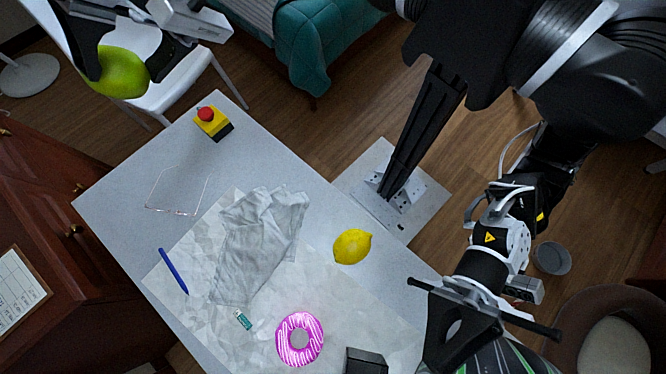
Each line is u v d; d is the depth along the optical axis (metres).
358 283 0.583
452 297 0.314
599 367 1.117
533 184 0.358
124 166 0.687
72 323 0.569
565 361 1.075
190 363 1.182
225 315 0.562
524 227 0.328
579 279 1.294
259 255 0.572
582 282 1.289
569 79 0.248
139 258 0.605
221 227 0.629
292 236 0.619
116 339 0.762
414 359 0.532
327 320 0.558
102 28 0.263
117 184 0.669
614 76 0.221
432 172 1.498
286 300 0.572
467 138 1.573
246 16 1.240
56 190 0.787
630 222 1.390
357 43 1.478
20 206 0.595
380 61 1.785
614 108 0.233
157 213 0.642
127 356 0.898
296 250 0.609
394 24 1.905
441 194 0.956
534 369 0.353
